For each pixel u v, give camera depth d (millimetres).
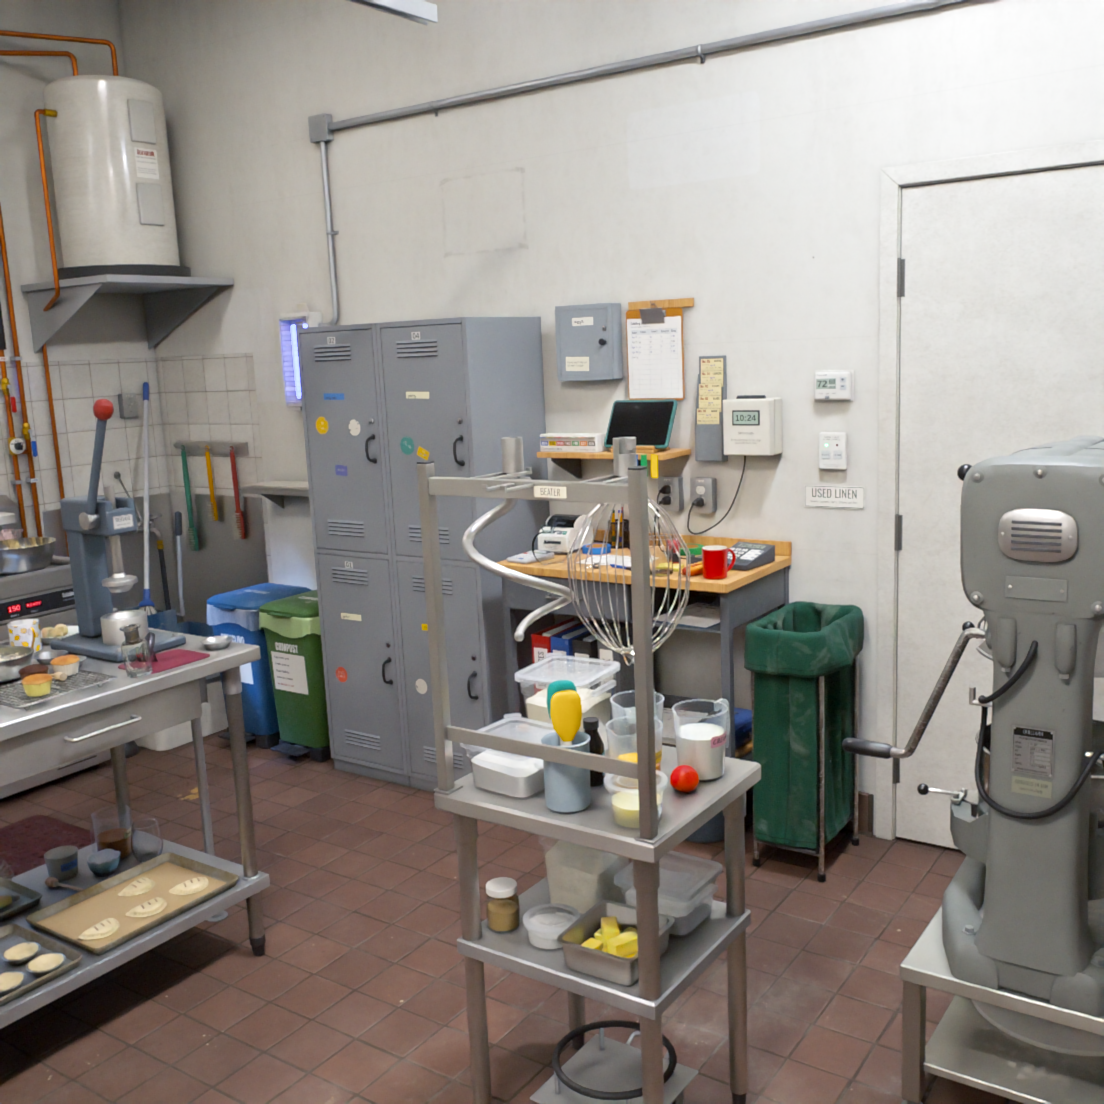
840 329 3615
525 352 4193
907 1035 2439
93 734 2687
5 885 3204
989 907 2301
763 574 3660
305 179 4820
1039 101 3181
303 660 4704
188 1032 2889
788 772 3534
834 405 3670
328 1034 2854
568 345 4123
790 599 3876
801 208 3620
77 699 2678
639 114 3885
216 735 5193
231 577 5548
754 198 3703
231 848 3975
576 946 2193
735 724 3749
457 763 4276
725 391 3866
